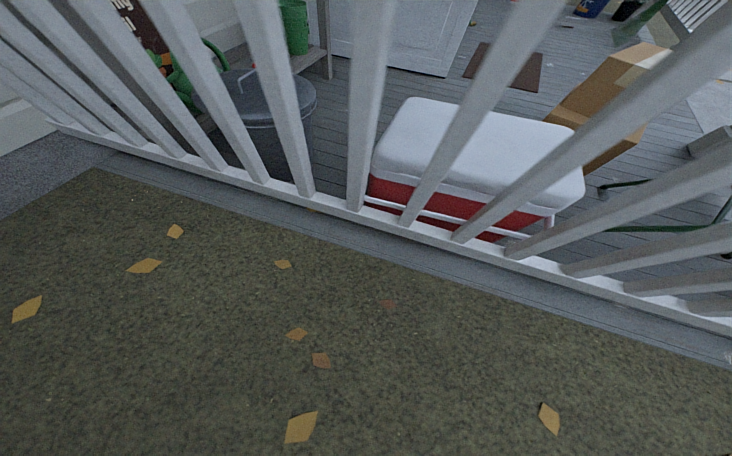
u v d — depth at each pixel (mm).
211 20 976
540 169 303
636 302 528
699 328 677
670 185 269
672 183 268
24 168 716
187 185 841
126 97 480
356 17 218
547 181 314
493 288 703
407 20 1193
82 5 303
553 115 829
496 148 519
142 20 682
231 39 1088
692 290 426
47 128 715
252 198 828
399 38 1274
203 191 831
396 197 620
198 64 333
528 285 715
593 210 359
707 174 242
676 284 436
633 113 216
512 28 191
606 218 339
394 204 552
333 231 775
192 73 347
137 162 885
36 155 725
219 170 625
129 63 371
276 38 272
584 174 926
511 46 201
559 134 564
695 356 634
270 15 251
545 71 1542
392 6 214
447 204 586
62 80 478
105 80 441
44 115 698
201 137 530
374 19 215
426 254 751
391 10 216
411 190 572
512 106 1276
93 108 542
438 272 719
